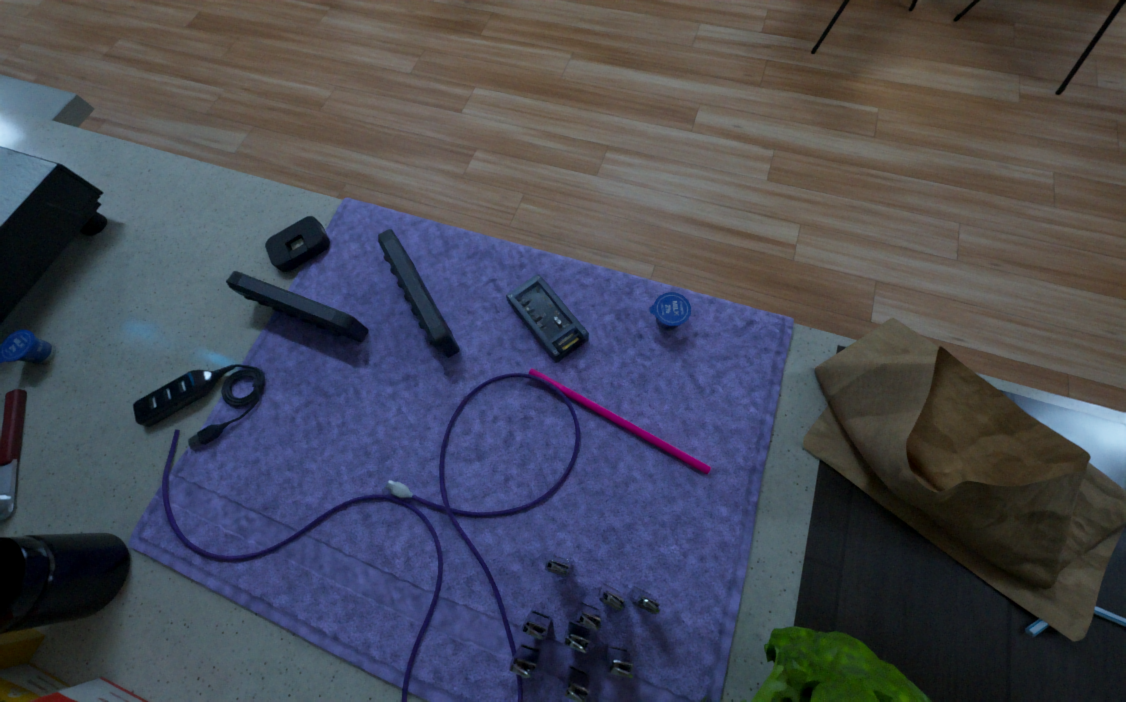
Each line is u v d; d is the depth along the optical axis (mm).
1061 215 1452
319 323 453
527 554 396
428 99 1829
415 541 406
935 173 1541
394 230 532
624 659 334
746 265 1461
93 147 623
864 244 1461
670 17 1911
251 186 578
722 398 435
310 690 374
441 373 463
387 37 1984
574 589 384
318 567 404
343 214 545
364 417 452
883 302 1384
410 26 2001
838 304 1391
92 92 1981
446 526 409
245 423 458
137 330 511
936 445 401
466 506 414
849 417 395
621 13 1941
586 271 494
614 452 423
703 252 1489
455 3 2038
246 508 427
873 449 365
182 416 470
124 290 532
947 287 1388
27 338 483
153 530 425
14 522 441
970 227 1458
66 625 404
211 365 489
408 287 453
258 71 1959
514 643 373
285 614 392
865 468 400
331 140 1782
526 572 391
